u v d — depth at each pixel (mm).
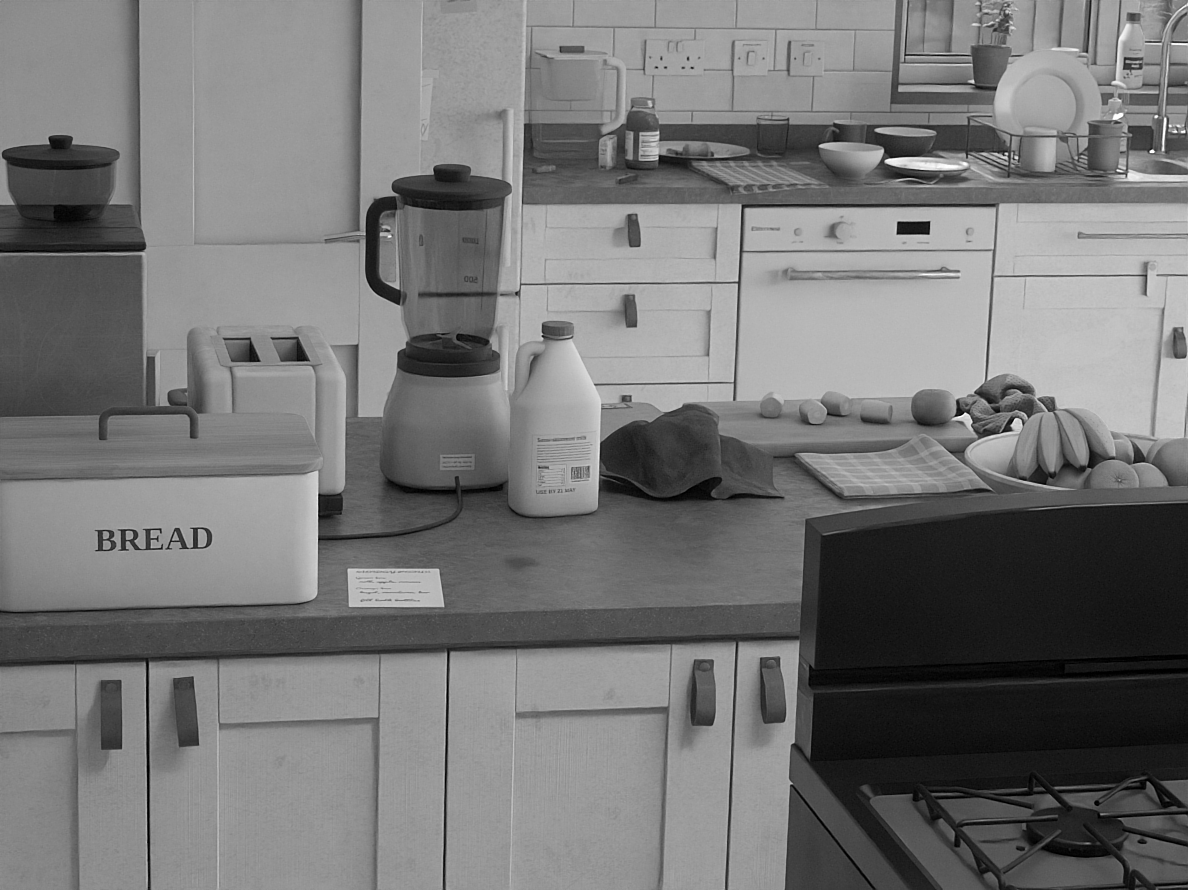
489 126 6083
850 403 3985
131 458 3062
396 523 3451
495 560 3307
